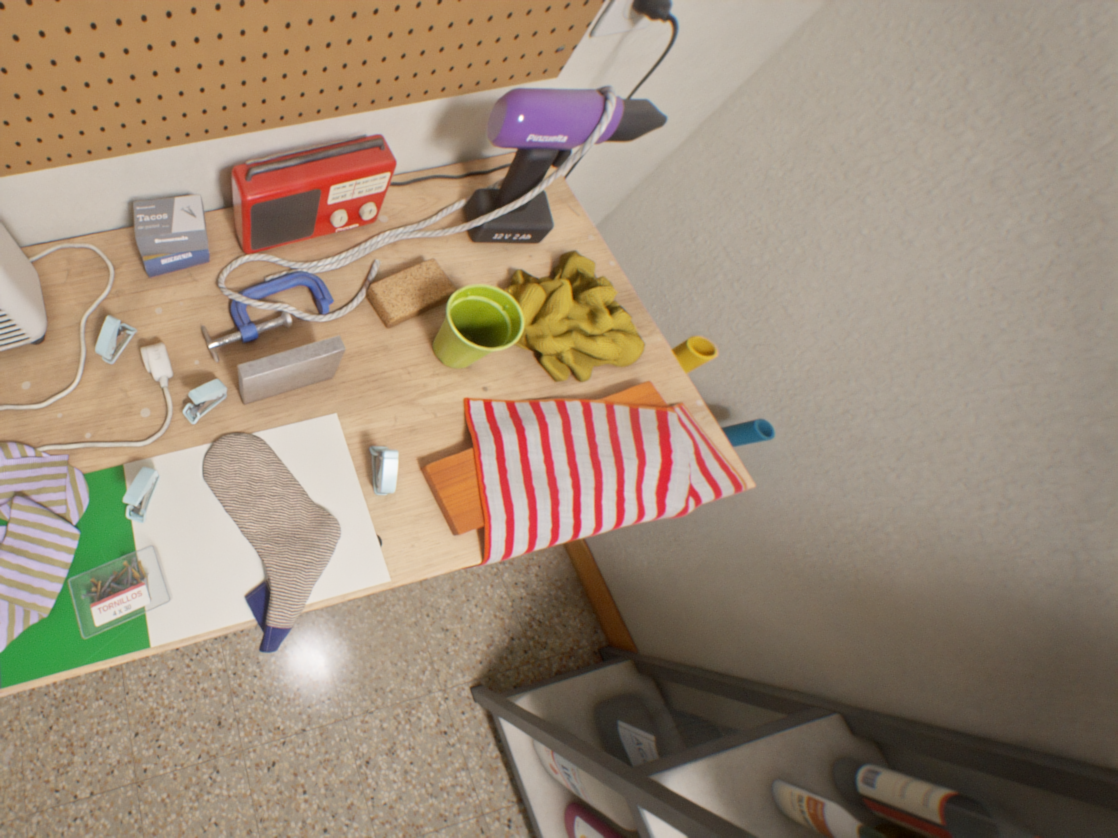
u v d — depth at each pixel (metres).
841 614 0.753
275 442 0.553
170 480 0.536
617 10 0.545
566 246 0.656
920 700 0.683
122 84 0.474
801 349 0.725
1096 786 0.519
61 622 0.484
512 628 1.284
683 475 0.519
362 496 0.531
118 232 0.660
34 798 1.145
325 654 1.259
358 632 1.278
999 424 0.557
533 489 0.516
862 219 0.629
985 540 0.588
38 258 0.639
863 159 0.616
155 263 0.608
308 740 1.190
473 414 0.565
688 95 0.721
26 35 0.413
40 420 0.562
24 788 1.152
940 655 0.651
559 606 1.304
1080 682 0.542
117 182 0.609
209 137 0.557
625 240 0.969
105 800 1.145
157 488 0.533
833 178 0.647
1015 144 0.504
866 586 0.713
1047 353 0.514
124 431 0.558
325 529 0.498
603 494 0.521
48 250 0.642
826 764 0.721
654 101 0.715
